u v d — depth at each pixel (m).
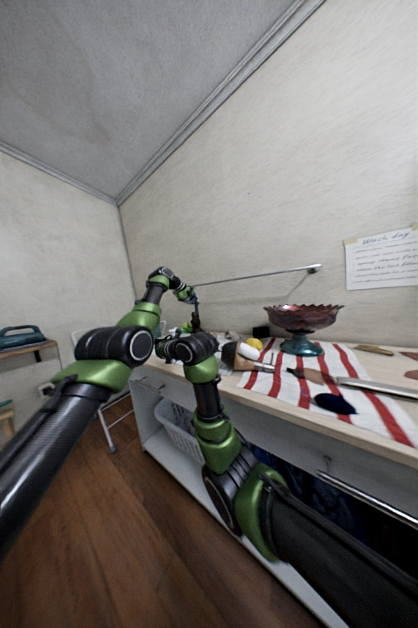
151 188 1.146
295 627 0.361
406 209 0.479
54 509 0.614
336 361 0.463
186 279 1.091
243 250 0.809
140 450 0.833
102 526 0.555
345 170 0.542
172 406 1.024
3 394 0.829
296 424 0.291
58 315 1.042
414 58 0.428
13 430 0.781
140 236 1.331
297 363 0.471
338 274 0.600
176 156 0.963
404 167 0.468
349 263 0.574
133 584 0.434
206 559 0.466
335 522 0.469
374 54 0.466
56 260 1.053
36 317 0.954
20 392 0.880
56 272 1.049
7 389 0.842
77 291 1.142
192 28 0.551
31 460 0.120
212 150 0.818
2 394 0.827
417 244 0.476
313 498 0.508
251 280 0.811
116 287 1.394
